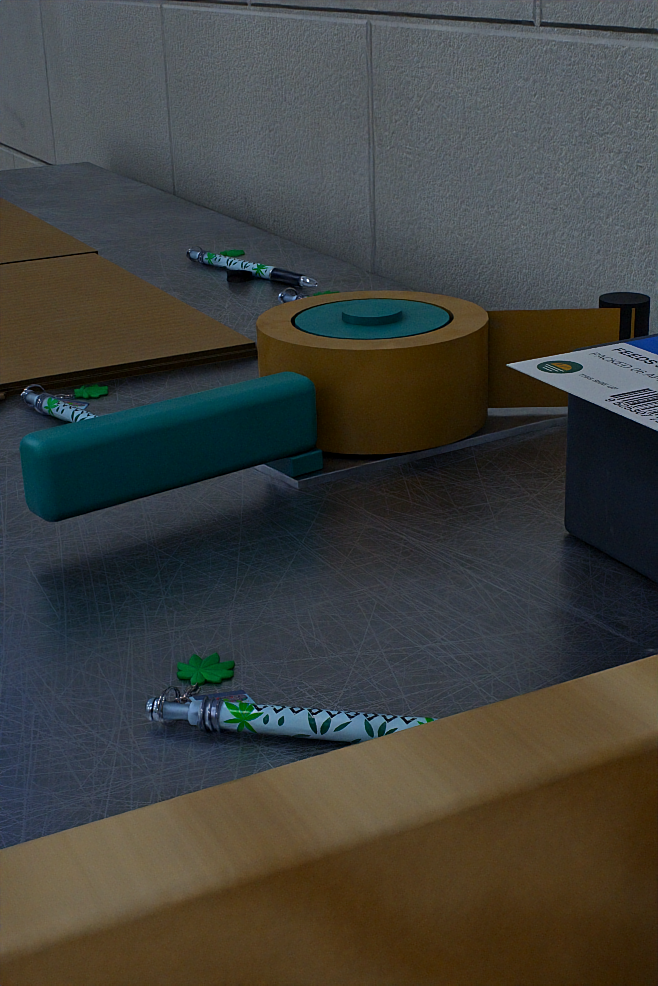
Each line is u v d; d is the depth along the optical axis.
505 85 0.847
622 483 0.516
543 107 0.818
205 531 0.571
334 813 0.233
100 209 1.259
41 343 0.815
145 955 0.216
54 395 0.749
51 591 0.524
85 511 0.556
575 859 0.253
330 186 1.080
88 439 0.548
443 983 0.248
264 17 1.126
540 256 0.849
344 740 0.415
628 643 0.471
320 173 1.091
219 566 0.539
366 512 0.584
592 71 0.771
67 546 0.562
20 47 1.773
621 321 0.667
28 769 0.412
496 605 0.501
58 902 0.214
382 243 1.023
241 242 1.104
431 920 0.241
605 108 0.768
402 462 0.636
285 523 0.576
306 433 0.610
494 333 0.673
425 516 0.578
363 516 0.581
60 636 0.490
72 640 0.486
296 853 0.225
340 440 0.632
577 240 0.813
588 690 0.268
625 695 0.265
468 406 0.644
